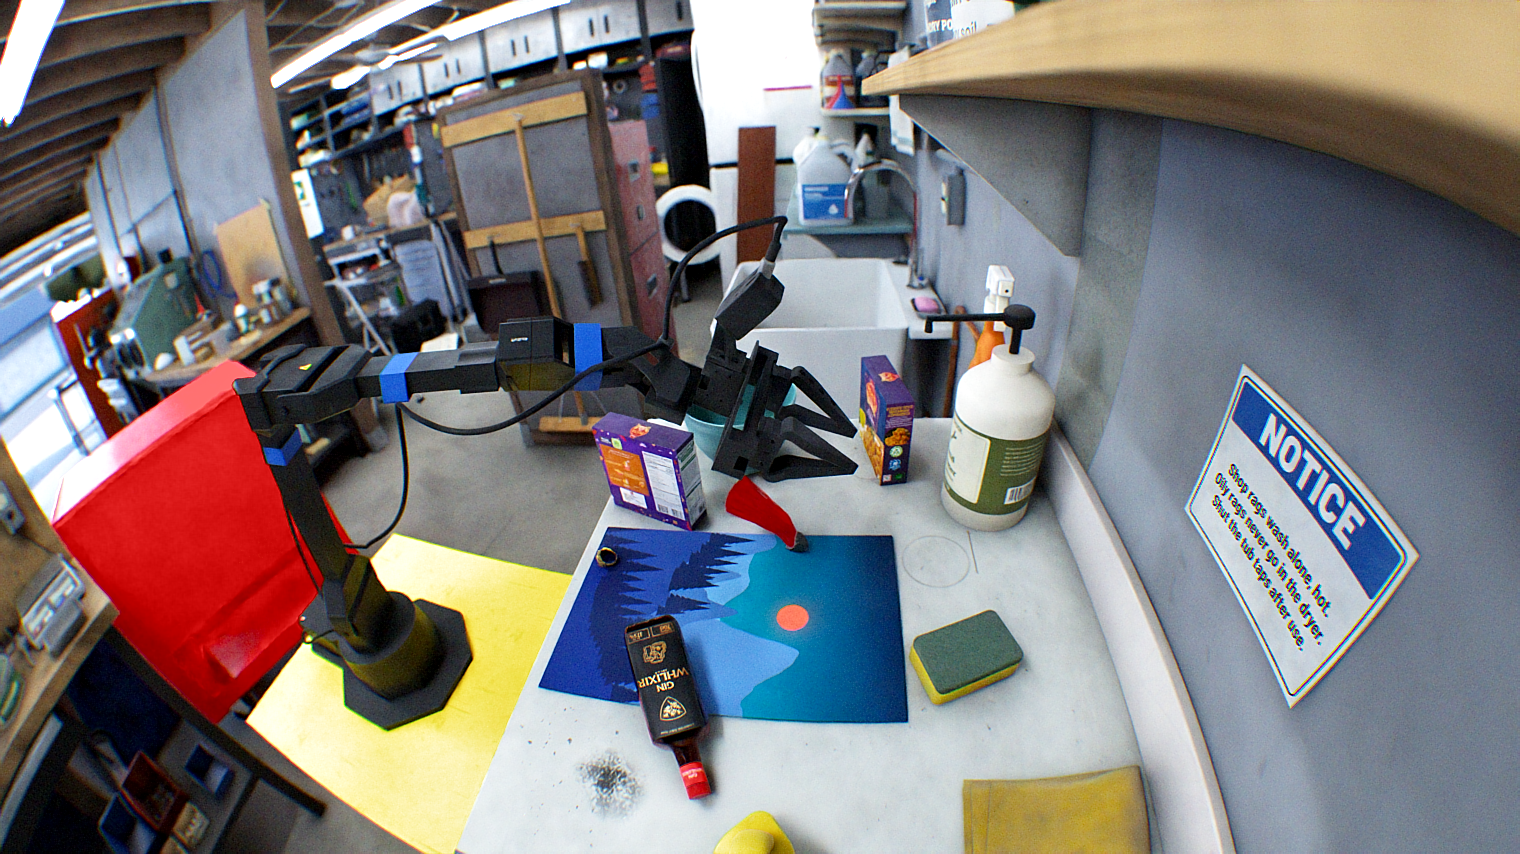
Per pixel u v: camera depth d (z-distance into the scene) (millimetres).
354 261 5087
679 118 3426
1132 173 397
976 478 562
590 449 2408
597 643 510
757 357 487
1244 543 256
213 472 1037
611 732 423
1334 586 162
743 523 655
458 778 442
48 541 489
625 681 469
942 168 1203
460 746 478
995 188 522
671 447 588
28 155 906
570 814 351
